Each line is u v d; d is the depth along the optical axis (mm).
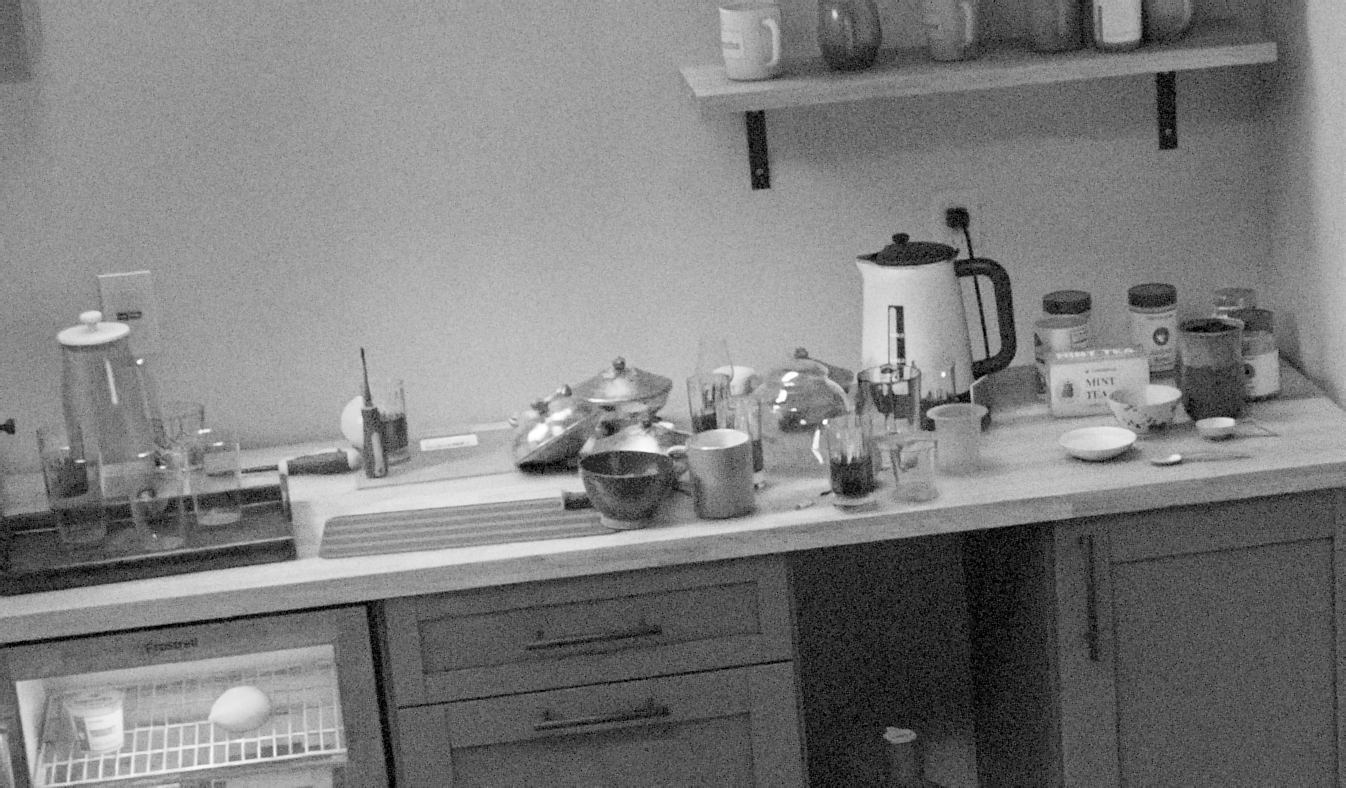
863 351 4607
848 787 5014
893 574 4917
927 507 4226
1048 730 4432
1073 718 4379
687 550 4179
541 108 4597
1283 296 4806
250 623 4172
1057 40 4533
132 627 4076
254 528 4292
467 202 4619
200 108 4508
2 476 4446
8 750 4113
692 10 4592
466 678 4202
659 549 4172
